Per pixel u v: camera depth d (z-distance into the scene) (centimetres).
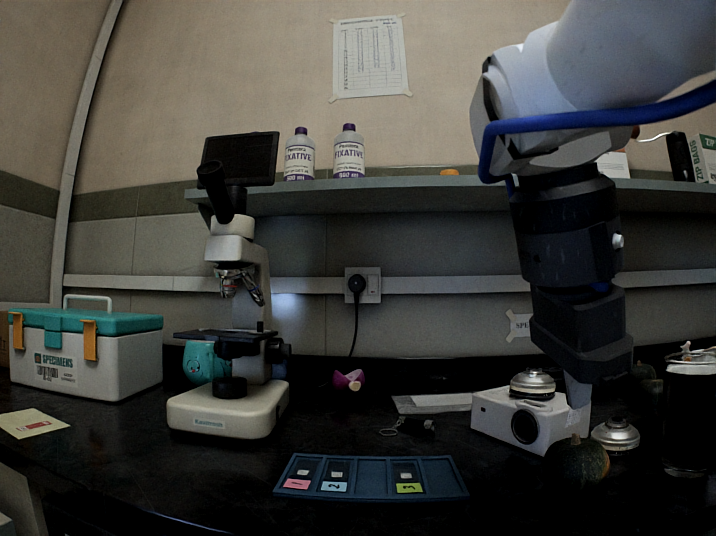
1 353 64.3
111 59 111.8
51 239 96.0
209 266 92.8
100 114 108.3
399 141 90.1
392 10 95.8
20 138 81.6
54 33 86.9
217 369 71.6
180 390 69.8
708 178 62.8
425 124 89.6
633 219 77.7
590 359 22.7
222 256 52.0
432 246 84.9
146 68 107.5
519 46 17.5
